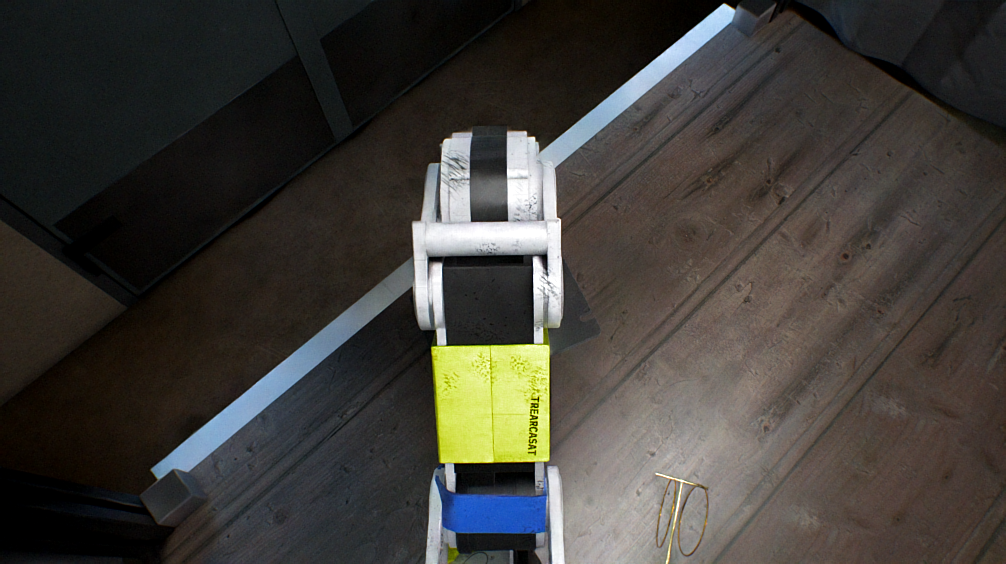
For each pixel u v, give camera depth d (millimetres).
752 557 627
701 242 770
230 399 1624
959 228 773
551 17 2142
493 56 2076
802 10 2141
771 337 720
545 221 348
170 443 1581
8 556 493
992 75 787
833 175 806
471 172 382
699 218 783
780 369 705
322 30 1602
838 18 891
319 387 703
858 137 829
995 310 729
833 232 773
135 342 1690
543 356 366
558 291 347
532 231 343
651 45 2086
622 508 648
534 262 352
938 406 685
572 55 2073
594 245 770
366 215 1839
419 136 1950
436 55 1996
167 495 624
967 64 798
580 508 648
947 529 635
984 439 671
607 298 742
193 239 1742
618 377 703
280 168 1812
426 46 1933
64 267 1495
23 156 1256
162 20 1284
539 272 349
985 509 642
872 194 794
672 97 860
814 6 918
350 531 642
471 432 382
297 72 1629
